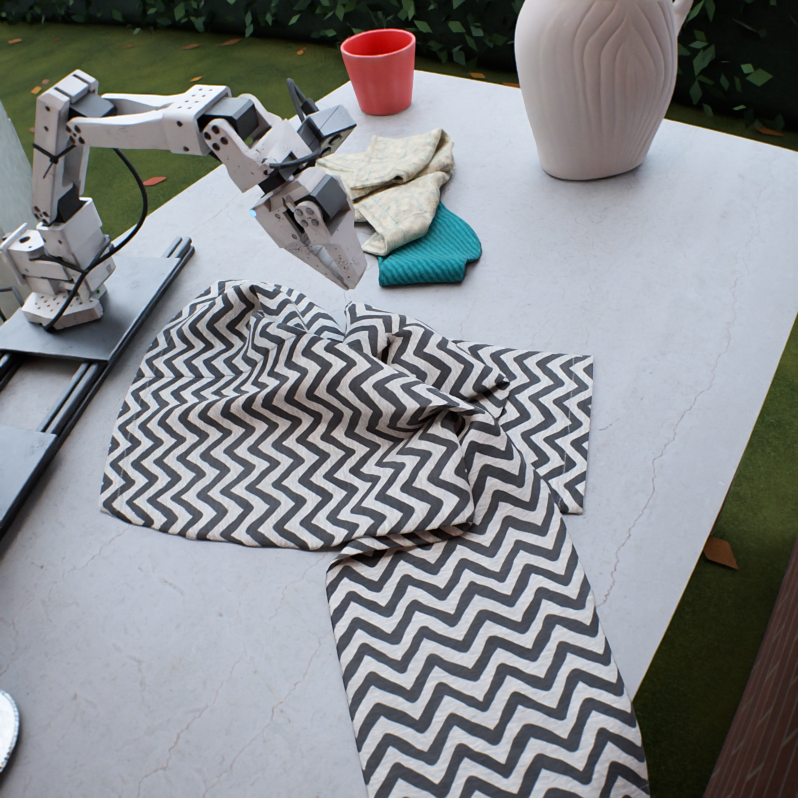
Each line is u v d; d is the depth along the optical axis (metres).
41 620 0.503
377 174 0.822
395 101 0.998
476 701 0.435
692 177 0.833
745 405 0.583
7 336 0.704
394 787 0.402
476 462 0.536
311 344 0.604
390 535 0.515
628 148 0.813
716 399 0.591
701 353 0.629
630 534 0.511
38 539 0.555
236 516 0.550
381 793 0.400
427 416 0.570
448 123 0.980
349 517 0.532
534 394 0.608
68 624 0.500
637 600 0.475
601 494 0.538
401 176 0.802
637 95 0.753
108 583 0.522
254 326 0.653
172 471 0.587
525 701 0.431
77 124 0.526
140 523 0.556
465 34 2.851
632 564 0.494
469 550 0.511
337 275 0.585
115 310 0.713
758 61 2.317
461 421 0.567
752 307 0.665
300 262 0.781
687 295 0.685
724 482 0.533
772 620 1.189
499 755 0.410
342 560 0.510
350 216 0.558
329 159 0.909
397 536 0.515
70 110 0.533
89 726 0.444
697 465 0.547
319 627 0.485
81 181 0.633
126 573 0.527
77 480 0.596
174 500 0.566
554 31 0.705
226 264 0.793
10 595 0.520
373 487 0.545
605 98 0.746
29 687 0.466
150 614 0.501
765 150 0.868
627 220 0.780
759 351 0.624
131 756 0.429
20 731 0.443
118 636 0.491
